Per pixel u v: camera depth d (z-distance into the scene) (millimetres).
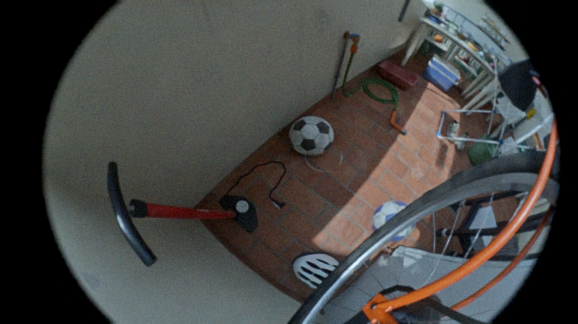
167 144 335
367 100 1017
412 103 1044
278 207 735
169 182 427
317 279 518
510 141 634
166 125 296
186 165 454
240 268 524
